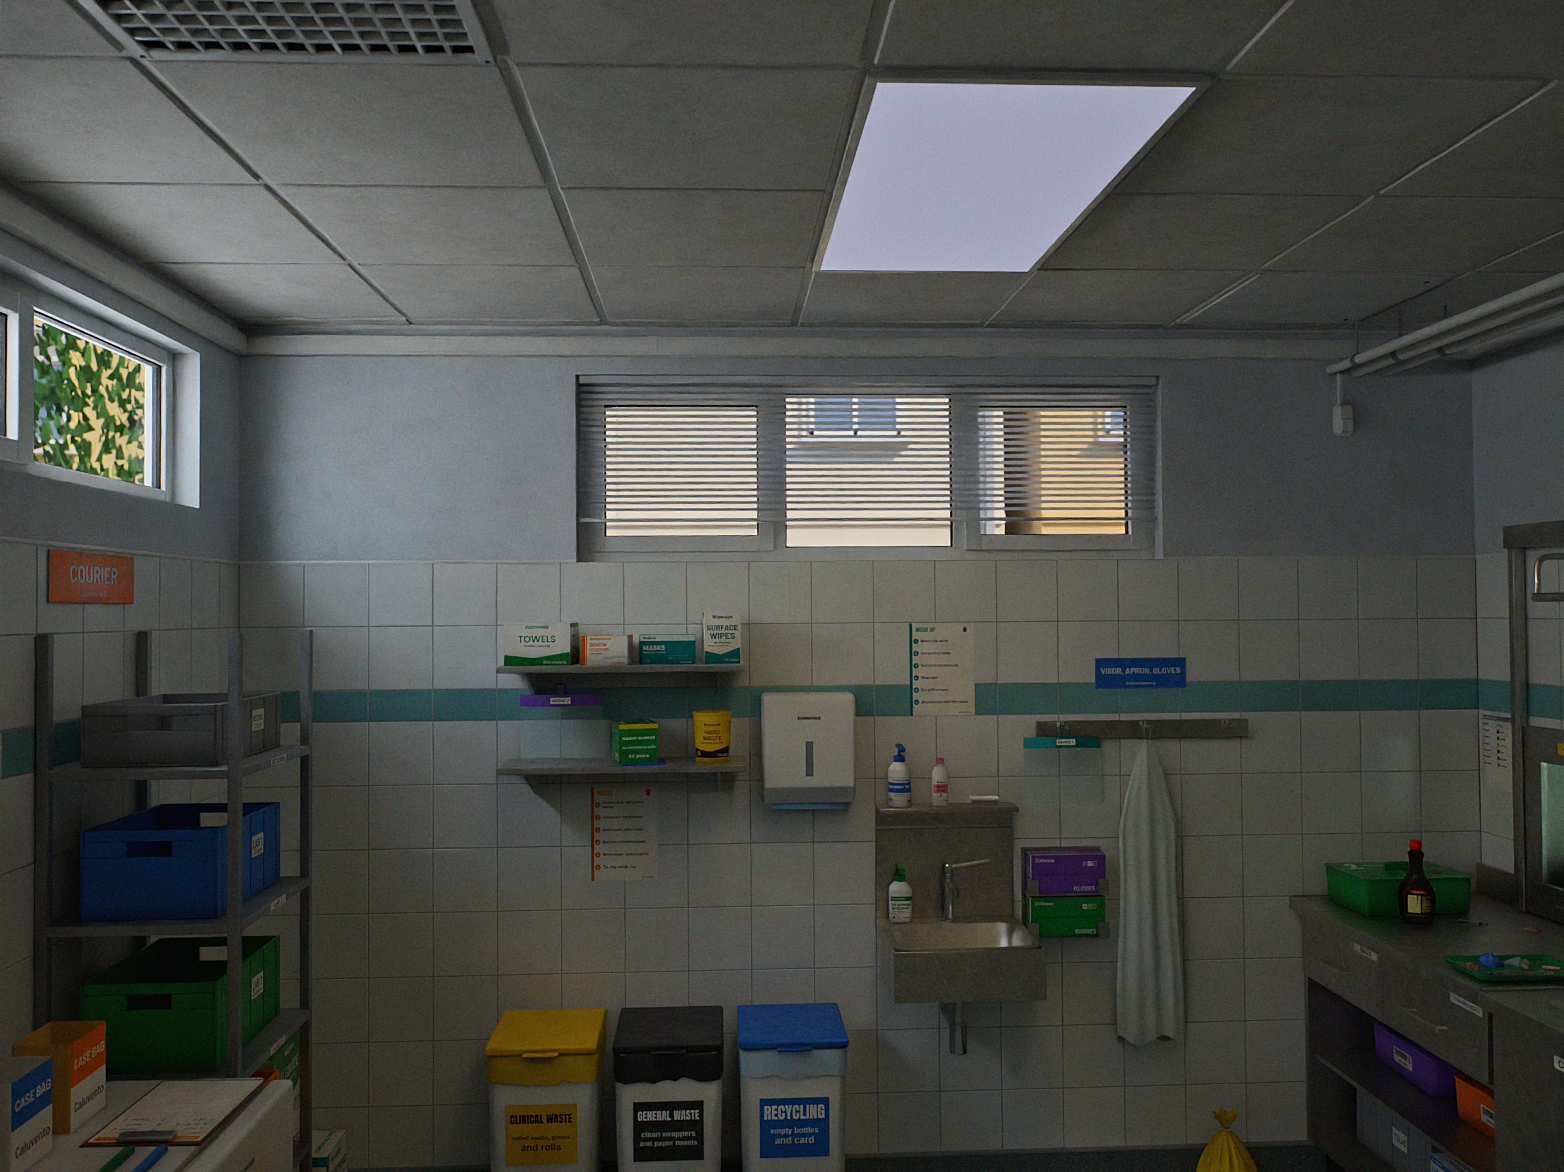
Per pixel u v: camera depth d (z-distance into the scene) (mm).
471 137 2358
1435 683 4049
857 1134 3919
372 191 2654
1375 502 4052
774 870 3925
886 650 3959
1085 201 2715
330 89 2137
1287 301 3643
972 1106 3940
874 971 3934
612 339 3902
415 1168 3844
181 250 3076
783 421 3971
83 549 2915
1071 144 2381
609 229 2931
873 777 3948
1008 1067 3949
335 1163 3706
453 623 3891
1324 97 2200
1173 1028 3897
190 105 2217
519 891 3883
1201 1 1849
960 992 3544
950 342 3957
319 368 3888
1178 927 3917
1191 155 2479
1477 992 3013
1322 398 4051
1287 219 2891
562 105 2212
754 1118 3522
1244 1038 3990
